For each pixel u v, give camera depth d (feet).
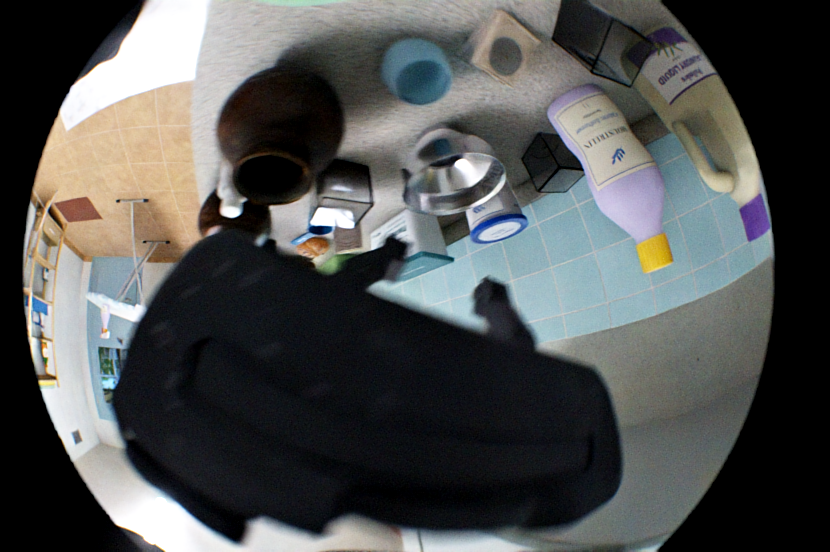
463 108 0.822
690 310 0.537
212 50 0.308
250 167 0.674
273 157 0.744
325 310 0.201
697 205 0.453
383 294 0.242
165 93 1.505
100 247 3.402
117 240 3.803
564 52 0.454
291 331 0.175
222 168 0.678
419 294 2.424
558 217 1.296
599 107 0.553
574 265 1.216
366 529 2.804
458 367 0.208
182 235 5.465
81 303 2.594
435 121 0.891
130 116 1.294
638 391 0.764
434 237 1.684
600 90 0.536
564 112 0.691
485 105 0.803
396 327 0.216
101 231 2.911
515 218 1.067
